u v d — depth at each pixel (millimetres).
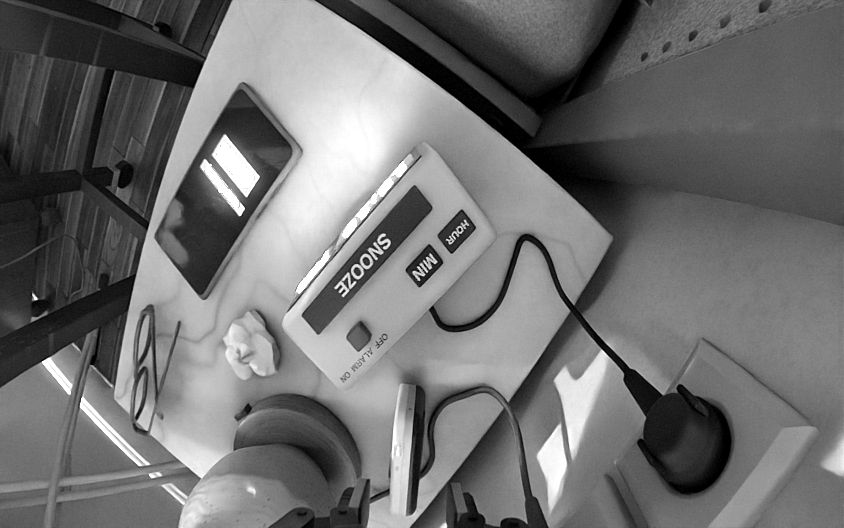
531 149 451
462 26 361
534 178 259
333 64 251
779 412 101
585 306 311
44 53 227
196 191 268
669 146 170
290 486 221
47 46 227
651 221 269
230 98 252
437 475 319
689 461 118
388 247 205
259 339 277
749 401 115
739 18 131
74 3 476
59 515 562
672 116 160
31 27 202
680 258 218
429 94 252
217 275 283
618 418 207
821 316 104
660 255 240
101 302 470
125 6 791
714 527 104
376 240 205
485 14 320
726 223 186
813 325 106
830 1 74
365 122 259
